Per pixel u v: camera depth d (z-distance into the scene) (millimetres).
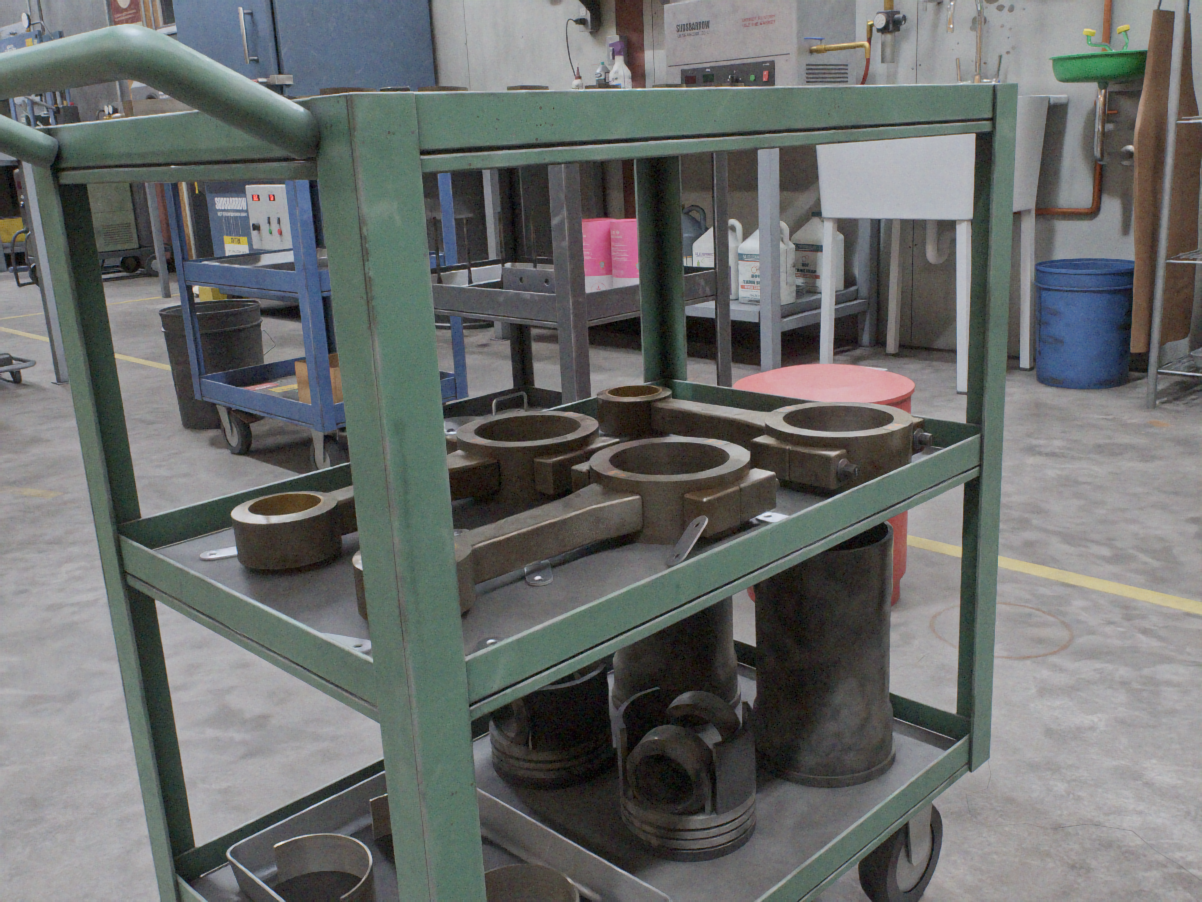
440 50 5722
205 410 3518
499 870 987
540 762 1179
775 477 971
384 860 1078
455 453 1084
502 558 856
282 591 884
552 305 2096
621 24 4855
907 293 4179
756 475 965
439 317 5198
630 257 2200
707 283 2317
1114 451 2826
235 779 1553
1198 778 1440
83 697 1813
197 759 1612
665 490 929
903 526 1966
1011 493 2554
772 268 3767
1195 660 1745
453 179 5001
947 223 4008
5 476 3123
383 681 673
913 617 1947
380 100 580
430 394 630
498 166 644
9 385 4407
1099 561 2146
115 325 5851
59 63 569
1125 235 3594
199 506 1016
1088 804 1398
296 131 585
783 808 1132
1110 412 3190
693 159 4742
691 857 1055
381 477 625
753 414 1173
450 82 5722
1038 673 1730
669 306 1400
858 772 1167
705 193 4737
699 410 1201
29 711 1776
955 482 1083
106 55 531
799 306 3992
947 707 1645
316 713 1723
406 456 625
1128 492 2521
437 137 612
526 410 2466
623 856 1070
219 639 2003
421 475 634
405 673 653
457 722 680
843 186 3591
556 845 1042
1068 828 1353
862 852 1064
